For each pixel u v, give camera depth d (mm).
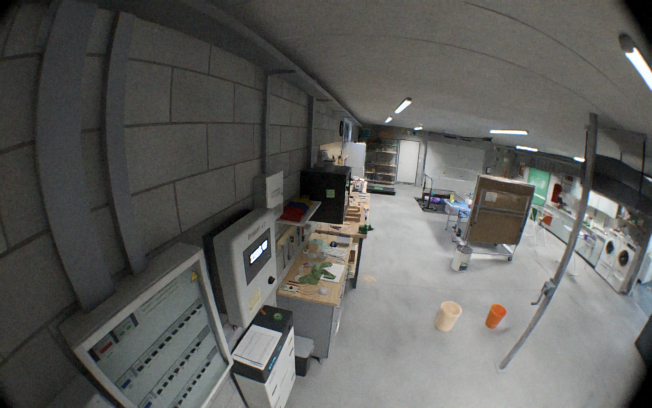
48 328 208
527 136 3389
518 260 3762
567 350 1308
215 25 526
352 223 3318
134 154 513
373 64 1483
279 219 1701
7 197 136
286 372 1436
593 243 2287
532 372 1324
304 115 2056
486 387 1413
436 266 3800
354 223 3320
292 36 1047
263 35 1014
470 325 2339
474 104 2148
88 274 344
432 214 6576
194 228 830
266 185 1267
